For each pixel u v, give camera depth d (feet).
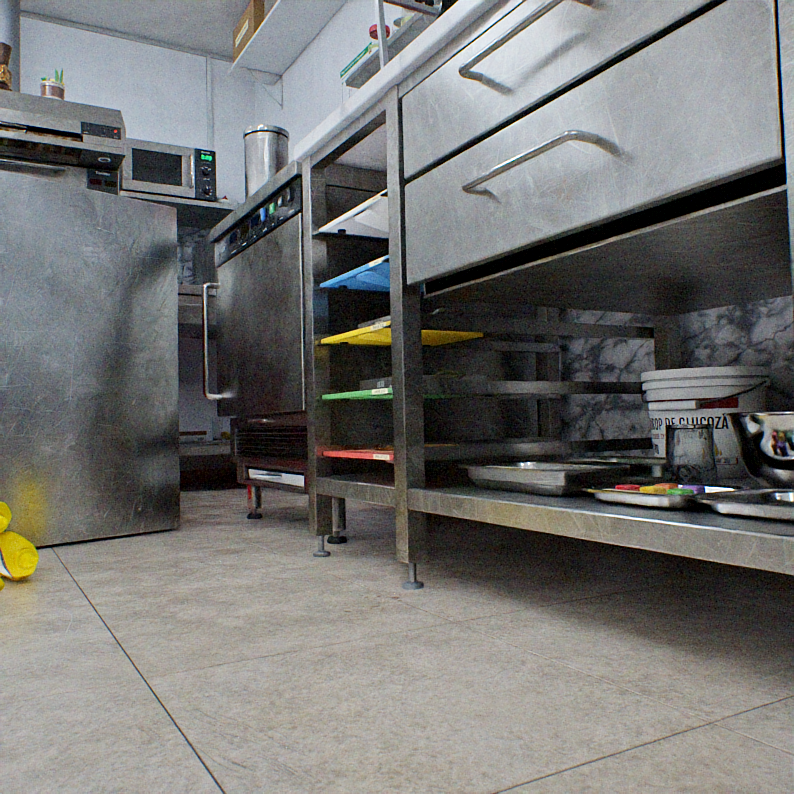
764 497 2.936
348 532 6.432
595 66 2.899
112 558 5.410
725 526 2.446
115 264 6.485
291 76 12.168
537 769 1.980
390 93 4.314
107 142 9.841
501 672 2.751
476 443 5.928
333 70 10.752
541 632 3.260
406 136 4.154
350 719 2.347
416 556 4.163
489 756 2.064
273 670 2.837
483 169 3.527
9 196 5.875
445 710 2.401
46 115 9.497
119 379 6.460
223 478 13.059
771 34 2.258
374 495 4.497
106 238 6.438
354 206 5.944
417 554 4.166
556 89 3.093
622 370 5.958
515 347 6.170
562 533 3.066
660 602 3.737
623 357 5.949
